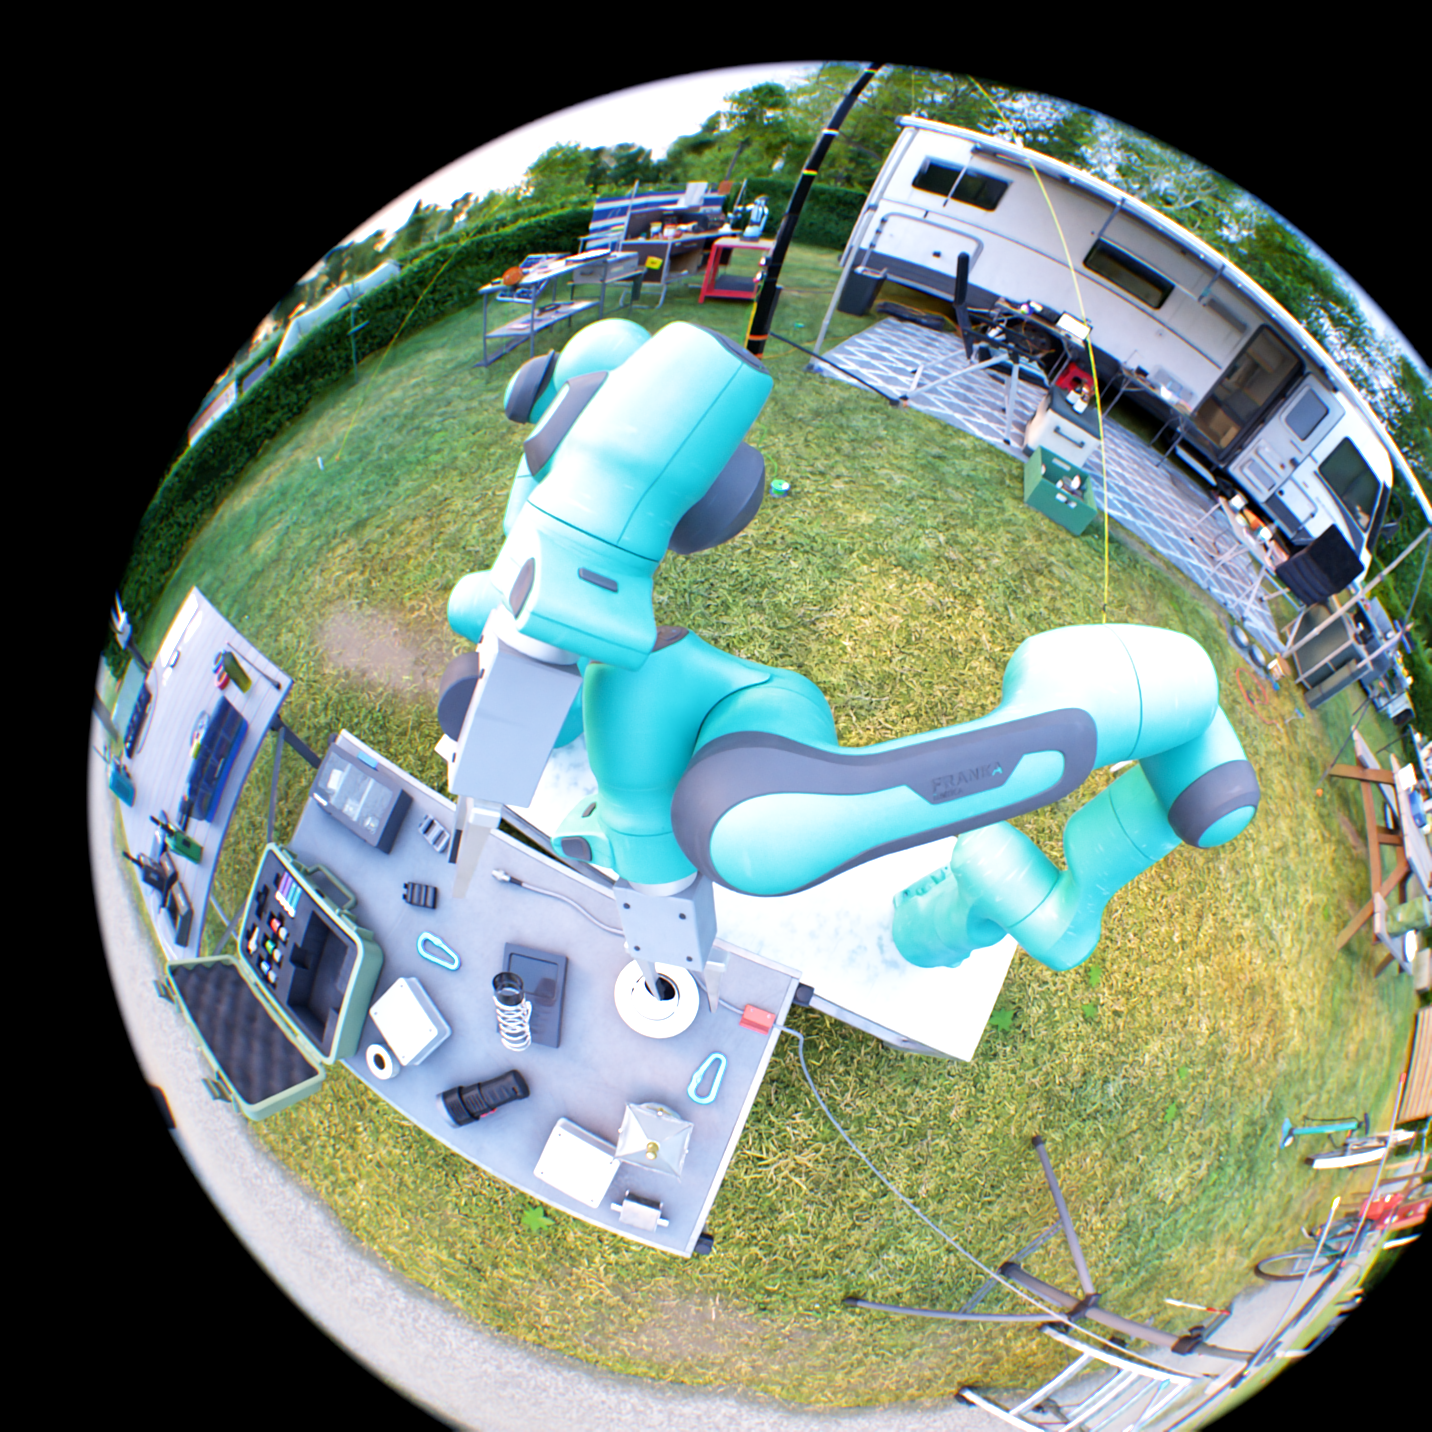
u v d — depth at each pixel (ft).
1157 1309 3.317
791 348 8.335
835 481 6.586
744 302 9.391
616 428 0.623
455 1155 2.856
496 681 0.767
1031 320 8.628
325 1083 2.542
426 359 6.362
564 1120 1.829
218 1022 0.741
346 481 4.700
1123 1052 4.738
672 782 1.183
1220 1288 3.453
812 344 8.601
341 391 5.409
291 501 4.244
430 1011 1.768
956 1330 3.108
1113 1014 4.867
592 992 2.124
